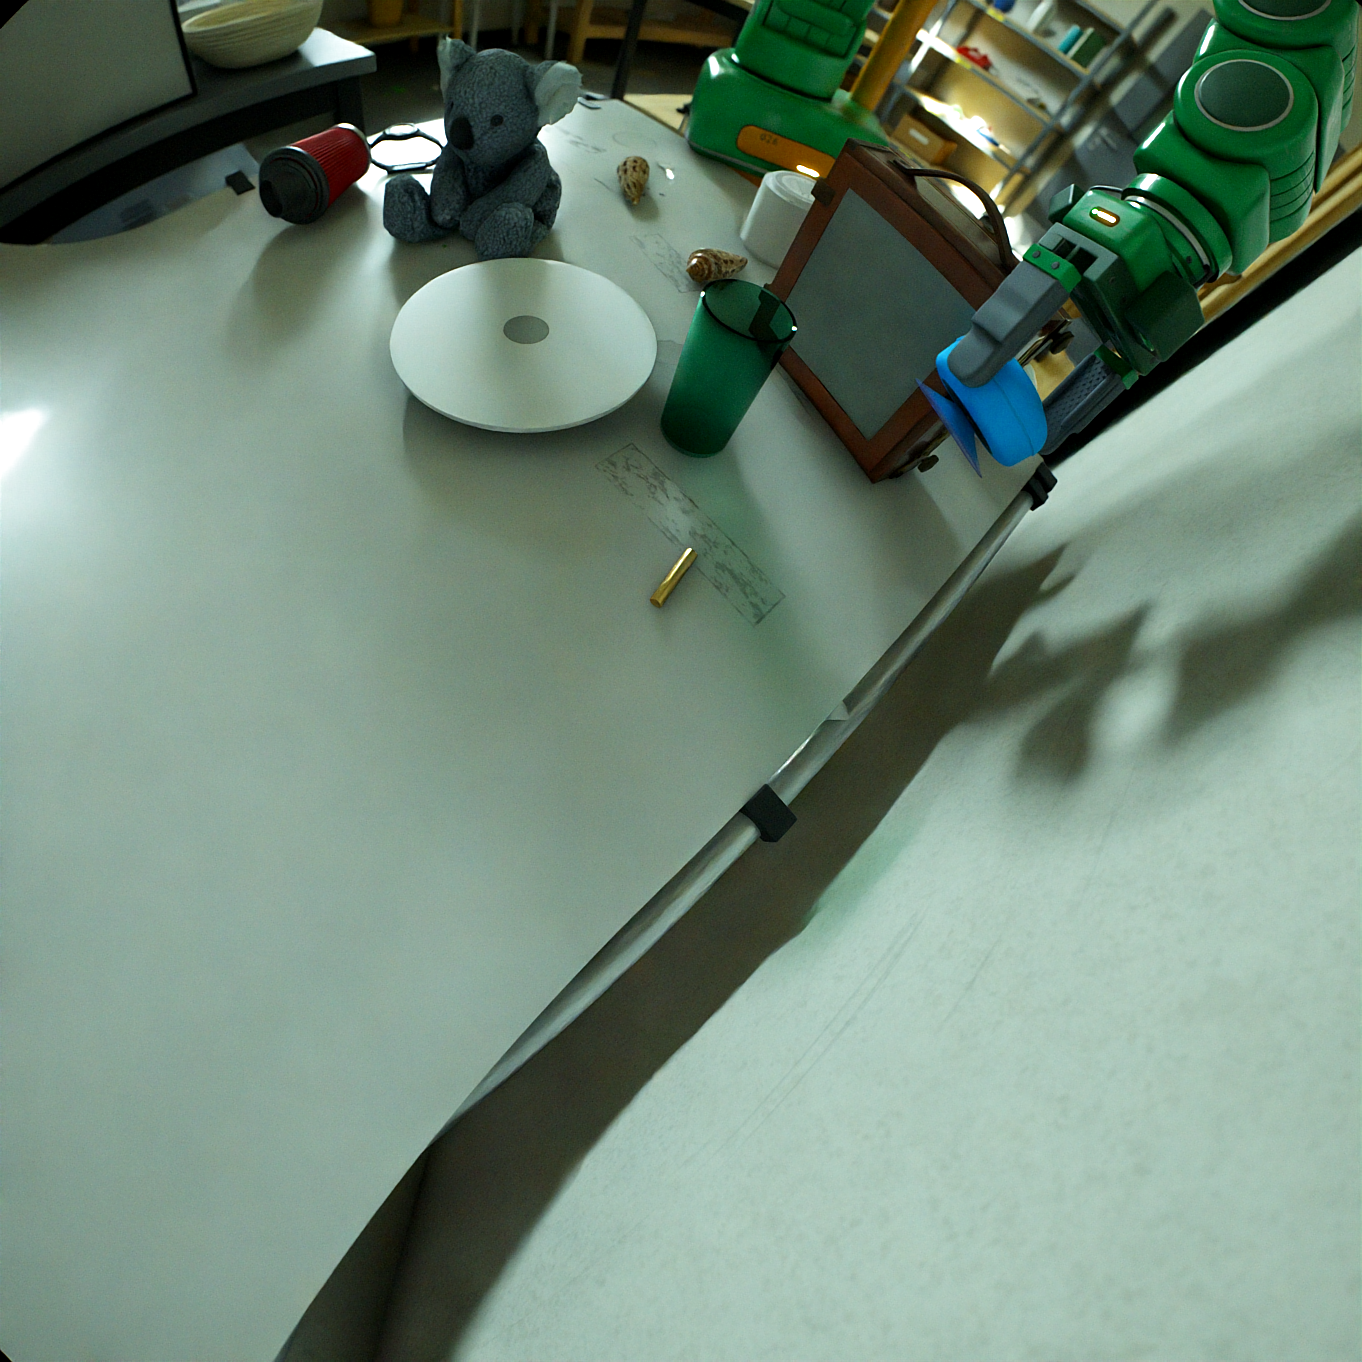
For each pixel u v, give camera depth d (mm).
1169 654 263
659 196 508
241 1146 126
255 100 332
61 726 157
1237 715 182
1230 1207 57
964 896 259
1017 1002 174
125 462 238
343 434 325
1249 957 106
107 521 217
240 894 195
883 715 645
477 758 303
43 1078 79
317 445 317
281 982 187
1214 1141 74
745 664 373
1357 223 359
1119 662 307
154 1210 81
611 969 300
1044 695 363
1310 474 226
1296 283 485
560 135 505
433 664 309
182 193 756
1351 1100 50
